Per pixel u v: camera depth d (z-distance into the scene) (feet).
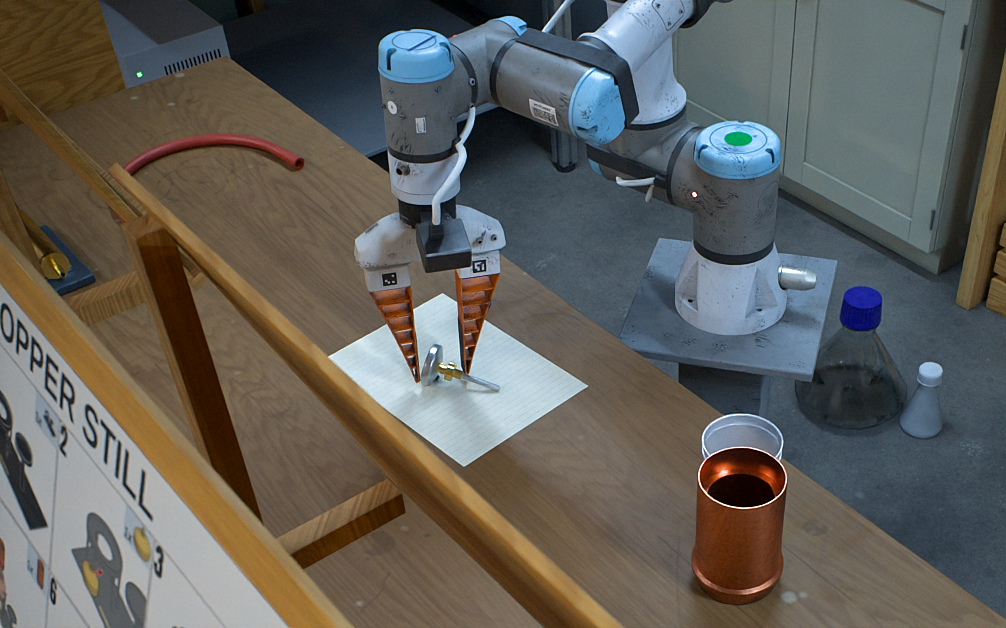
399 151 3.656
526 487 3.957
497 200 10.558
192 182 5.303
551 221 10.315
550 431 4.143
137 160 5.361
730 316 4.576
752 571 3.496
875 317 8.037
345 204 5.160
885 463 8.197
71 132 5.626
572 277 9.746
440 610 3.603
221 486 1.591
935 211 9.114
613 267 9.832
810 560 3.717
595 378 4.335
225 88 5.902
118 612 1.871
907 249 9.790
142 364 4.432
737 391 4.860
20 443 2.061
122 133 5.612
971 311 9.350
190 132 5.608
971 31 8.214
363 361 4.421
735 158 4.222
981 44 8.360
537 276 9.763
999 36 8.449
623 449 4.075
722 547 3.442
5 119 4.358
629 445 4.088
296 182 5.289
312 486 3.976
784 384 8.784
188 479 1.635
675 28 3.774
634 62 3.673
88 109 5.777
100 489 1.847
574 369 4.372
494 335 4.515
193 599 1.676
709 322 4.615
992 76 8.652
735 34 9.903
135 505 1.765
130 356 4.465
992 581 7.458
